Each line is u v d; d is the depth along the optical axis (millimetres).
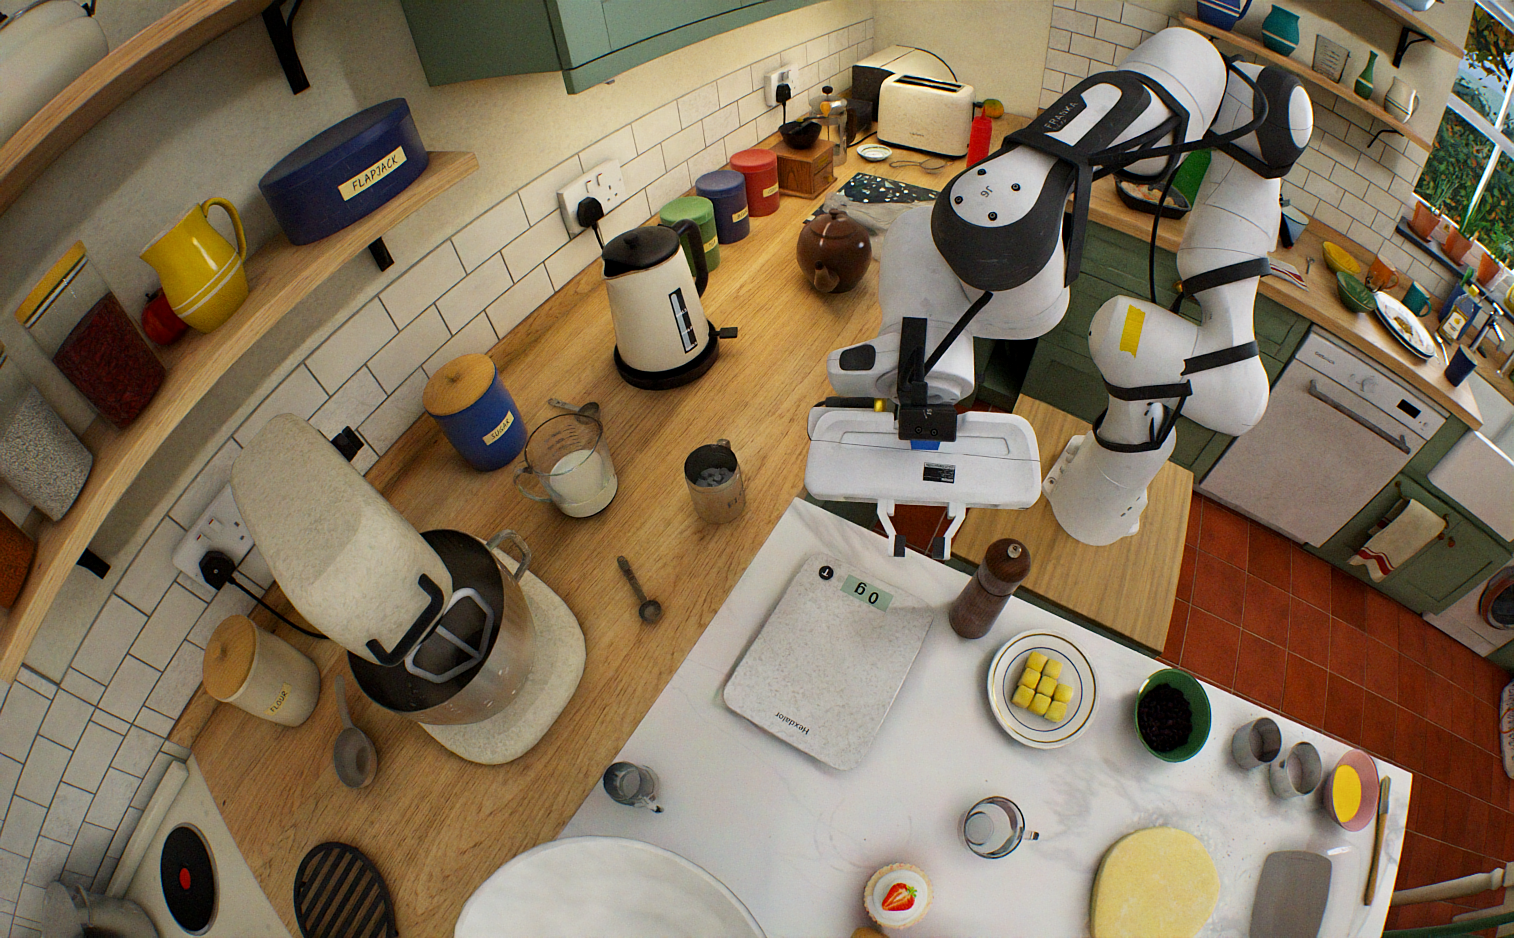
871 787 529
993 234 348
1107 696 547
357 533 355
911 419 390
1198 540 1568
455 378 739
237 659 493
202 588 554
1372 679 1108
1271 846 383
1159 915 367
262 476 402
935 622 633
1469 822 590
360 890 454
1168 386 546
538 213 898
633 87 949
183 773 509
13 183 138
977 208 351
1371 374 909
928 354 444
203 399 508
